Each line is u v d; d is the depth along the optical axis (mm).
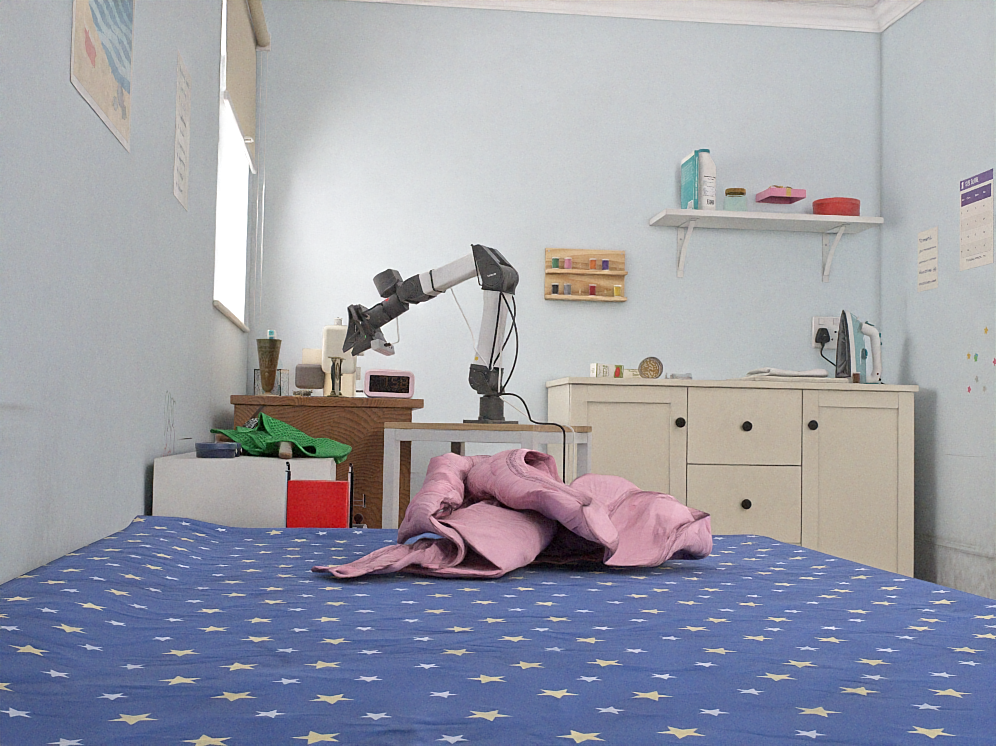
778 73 4577
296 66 4362
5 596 913
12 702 619
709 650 832
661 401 3991
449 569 1187
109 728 588
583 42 4493
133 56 2008
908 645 867
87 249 1702
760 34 4576
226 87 3247
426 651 808
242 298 4120
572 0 4459
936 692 709
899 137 4452
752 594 1126
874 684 729
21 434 1386
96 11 1715
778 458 4030
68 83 1567
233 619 923
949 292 4048
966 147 3959
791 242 4554
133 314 2067
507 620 945
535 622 938
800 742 588
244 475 2233
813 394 4054
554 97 4470
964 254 3951
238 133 3592
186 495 2219
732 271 4521
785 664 787
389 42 4406
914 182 4323
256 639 839
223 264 4118
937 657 822
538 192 4447
